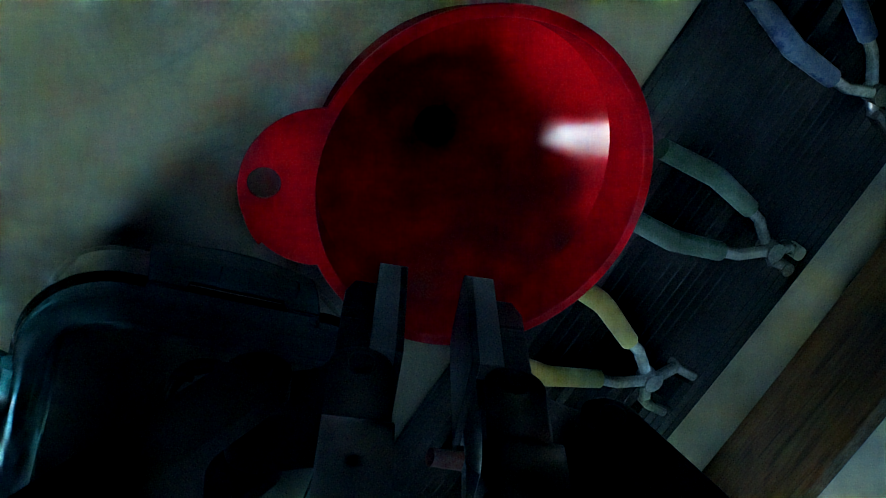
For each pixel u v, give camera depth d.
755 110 0.407
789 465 0.488
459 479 0.468
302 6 0.317
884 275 0.479
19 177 0.314
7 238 0.324
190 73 0.316
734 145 0.412
